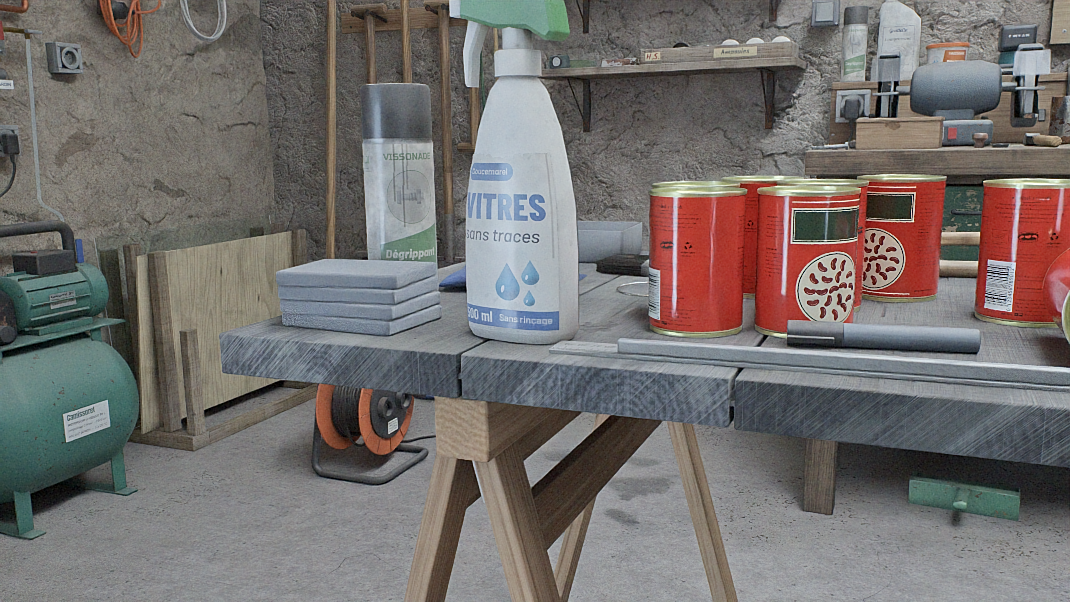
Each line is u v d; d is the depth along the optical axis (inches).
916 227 31.78
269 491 96.55
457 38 122.63
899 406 21.46
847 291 26.87
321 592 75.00
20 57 99.91
